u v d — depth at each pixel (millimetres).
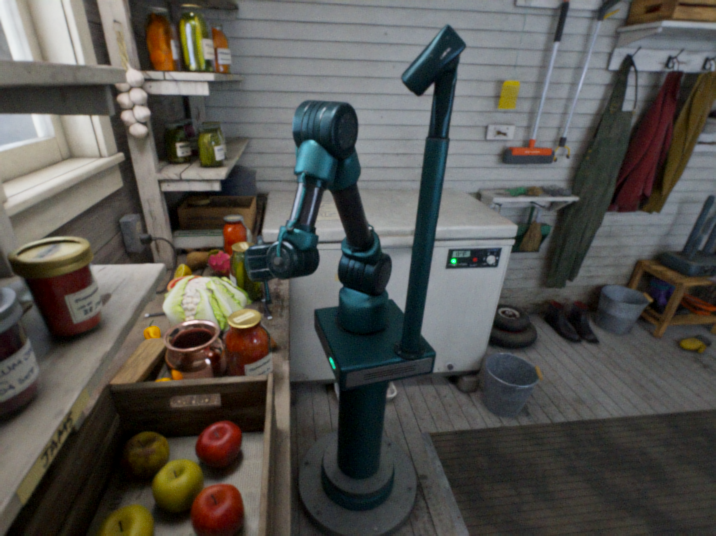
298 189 783
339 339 1128
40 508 463
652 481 1630
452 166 2225
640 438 1827
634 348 2465
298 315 1753
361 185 2216
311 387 2079
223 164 1341
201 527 519
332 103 739
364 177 2194
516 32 1952
